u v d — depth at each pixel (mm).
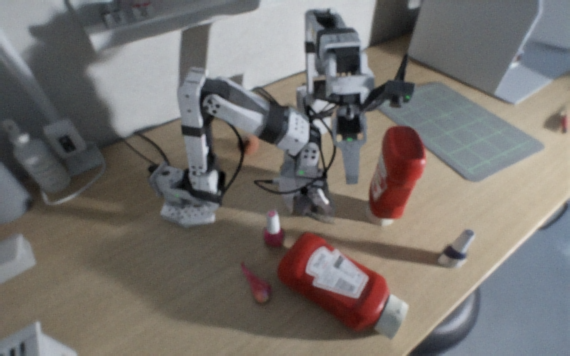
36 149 520
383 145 430
